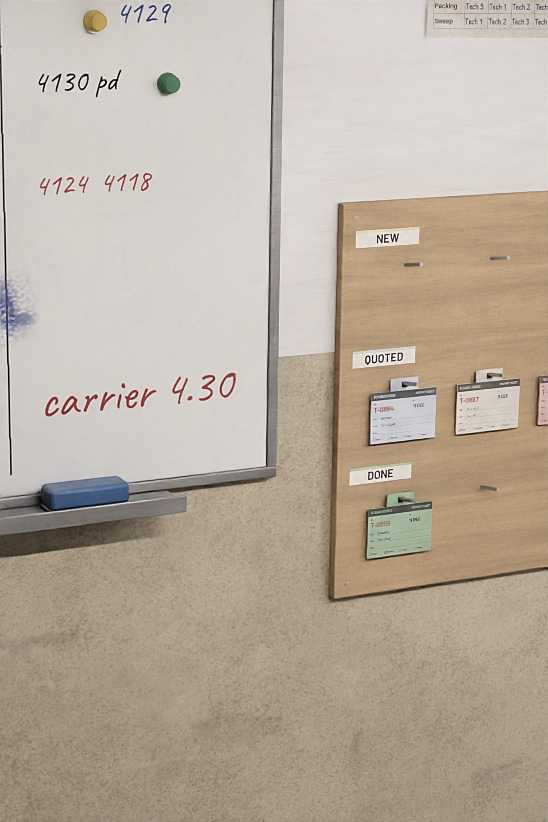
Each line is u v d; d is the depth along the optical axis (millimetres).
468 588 3021
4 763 2749
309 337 2802
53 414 2643
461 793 3106
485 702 3085
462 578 2990
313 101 2719
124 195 2614
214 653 2854
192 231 2668
